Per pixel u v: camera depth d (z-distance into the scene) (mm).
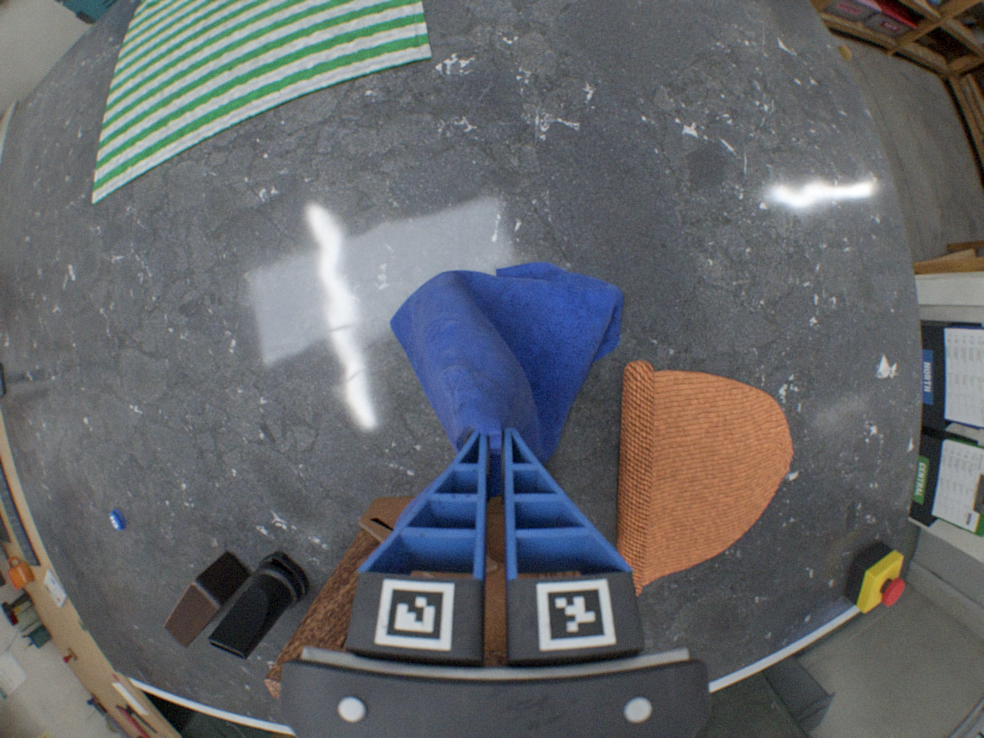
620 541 327
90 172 313
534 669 82
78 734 460
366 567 97
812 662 1259
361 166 314
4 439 520
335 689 64
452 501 120
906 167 1057
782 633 361
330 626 178
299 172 315
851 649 1172
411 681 67
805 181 302
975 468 401
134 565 373
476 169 313
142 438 348
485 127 308
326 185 316
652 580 350
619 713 60
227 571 336
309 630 173
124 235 323
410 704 63
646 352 326
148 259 326
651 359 327
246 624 265
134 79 294
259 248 323
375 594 90
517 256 320
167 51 290
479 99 305
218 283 327
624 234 316
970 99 758
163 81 296
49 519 379
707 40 288
